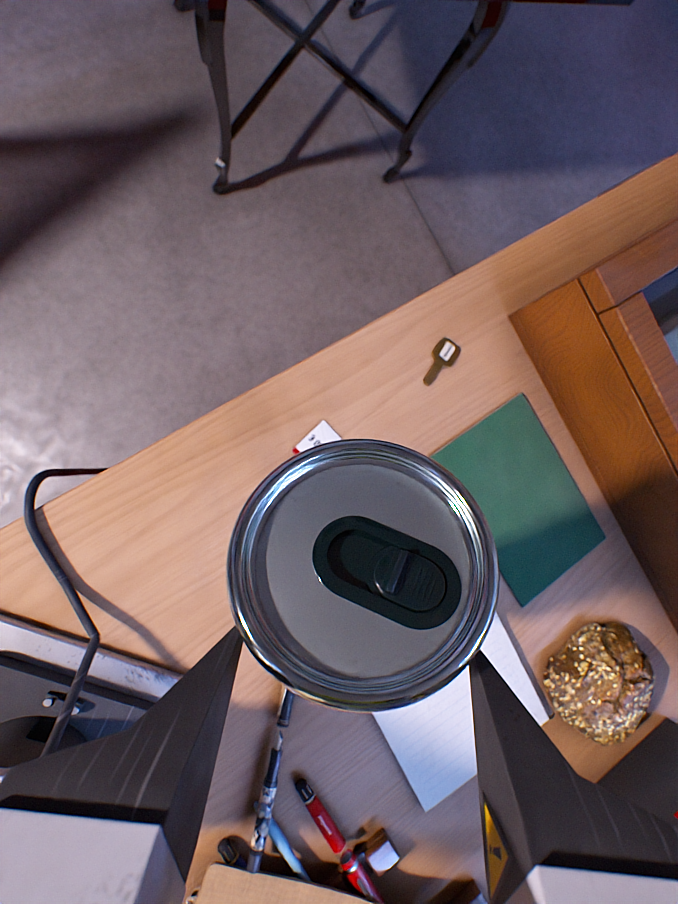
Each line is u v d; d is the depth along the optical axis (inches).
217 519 15.62
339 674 5.04
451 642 5.22
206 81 50.97
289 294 52.72
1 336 45.84
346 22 54.93
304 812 16.13
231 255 51.26
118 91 48.81
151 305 49.20
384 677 5.05
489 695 5.17
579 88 62.58
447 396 17.71
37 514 14.35
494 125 59.39
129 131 49.00
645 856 3.75
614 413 16.32
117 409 48.22
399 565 5.40
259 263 51.98
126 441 48.37
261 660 4.90
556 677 17.82
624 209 19.83
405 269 56.12
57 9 47.58
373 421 16.99
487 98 59.22
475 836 17.64
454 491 5.84
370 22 55.64
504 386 18.30
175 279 49.82
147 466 15.13
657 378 14.32
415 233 56.52
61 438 46.93
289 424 16.25
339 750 16.46
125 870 3.41
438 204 57.32
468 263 58.15
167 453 15.28
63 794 3.85
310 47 45.71
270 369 52.05
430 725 16.96
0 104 46.19
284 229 52.72
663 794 17.24
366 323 54.83
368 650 5.16
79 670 13.09
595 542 18.98
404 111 56.48
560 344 16.74
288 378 16.27
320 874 16.22
